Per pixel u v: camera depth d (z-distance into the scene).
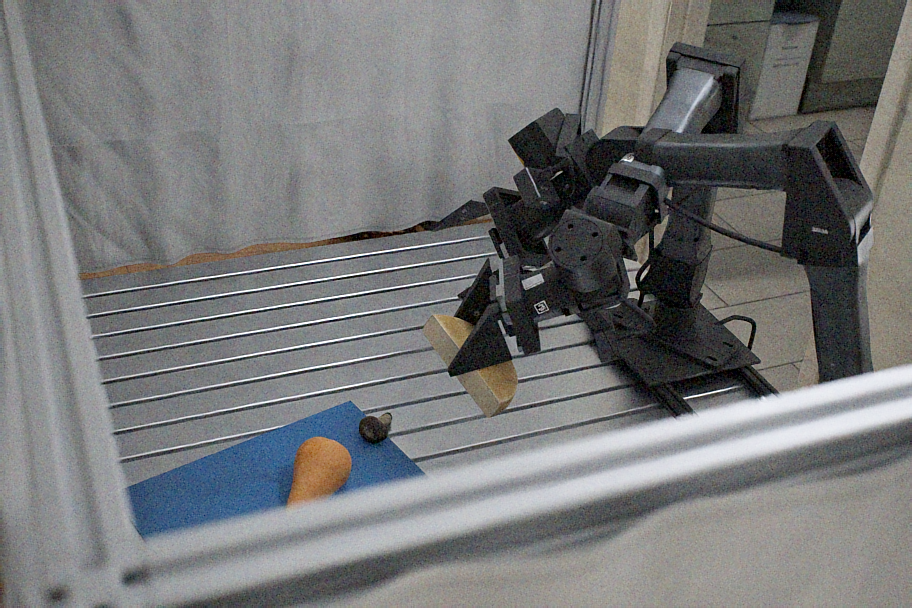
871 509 0.417
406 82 1.722
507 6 1.720
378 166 1.788
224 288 1.674
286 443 1.372
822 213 1.106
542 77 1.820
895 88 2.118
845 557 0.428
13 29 0.740
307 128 1.697
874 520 0.423
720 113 1.322
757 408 0.433
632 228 1.186
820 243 1.121
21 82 0.664
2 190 0.547
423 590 0.355
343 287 1.697
